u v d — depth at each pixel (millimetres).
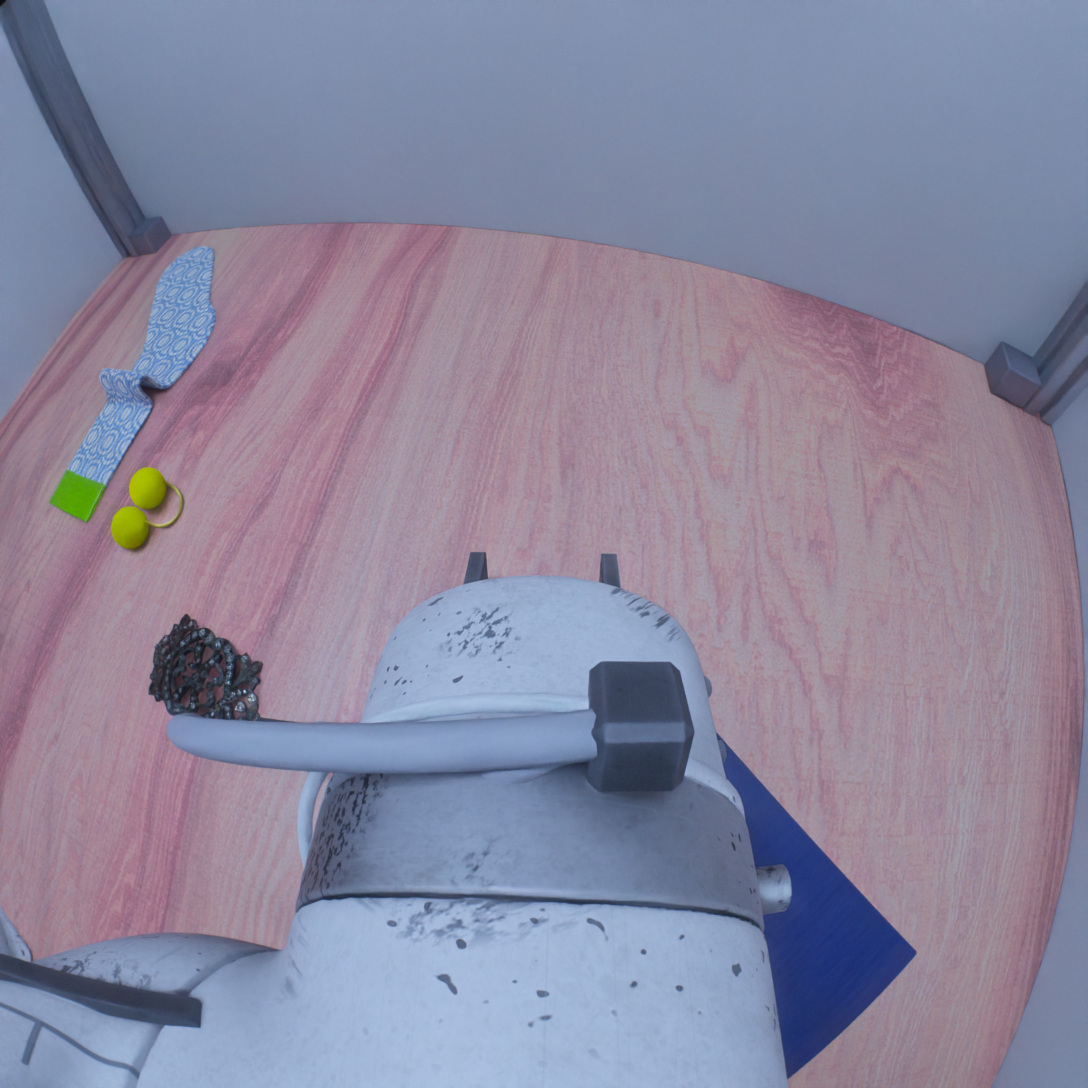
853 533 310
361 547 317
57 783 251
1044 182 205
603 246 425
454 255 427
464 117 337
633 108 301
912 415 347
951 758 249
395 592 304
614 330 380
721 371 363
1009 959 186
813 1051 178
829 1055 182
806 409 348
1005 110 179
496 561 310
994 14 124
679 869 59
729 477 328
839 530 311
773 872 83
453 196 415
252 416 364
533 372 366
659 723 61
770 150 297
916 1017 183
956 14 140
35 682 281
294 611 301
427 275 416
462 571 308
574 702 71
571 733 62
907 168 261
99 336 435
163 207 463
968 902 210
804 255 367
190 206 461
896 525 311
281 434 355
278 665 288
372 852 60
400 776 68
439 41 274
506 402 356
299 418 359
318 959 50
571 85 295
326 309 407
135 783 256
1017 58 141
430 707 74
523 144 352
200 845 243
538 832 59
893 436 339
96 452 358
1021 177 214
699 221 375
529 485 329
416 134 359
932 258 314
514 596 112
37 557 325
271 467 343
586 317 387
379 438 348
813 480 325
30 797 245
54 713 272
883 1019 187
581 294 398
